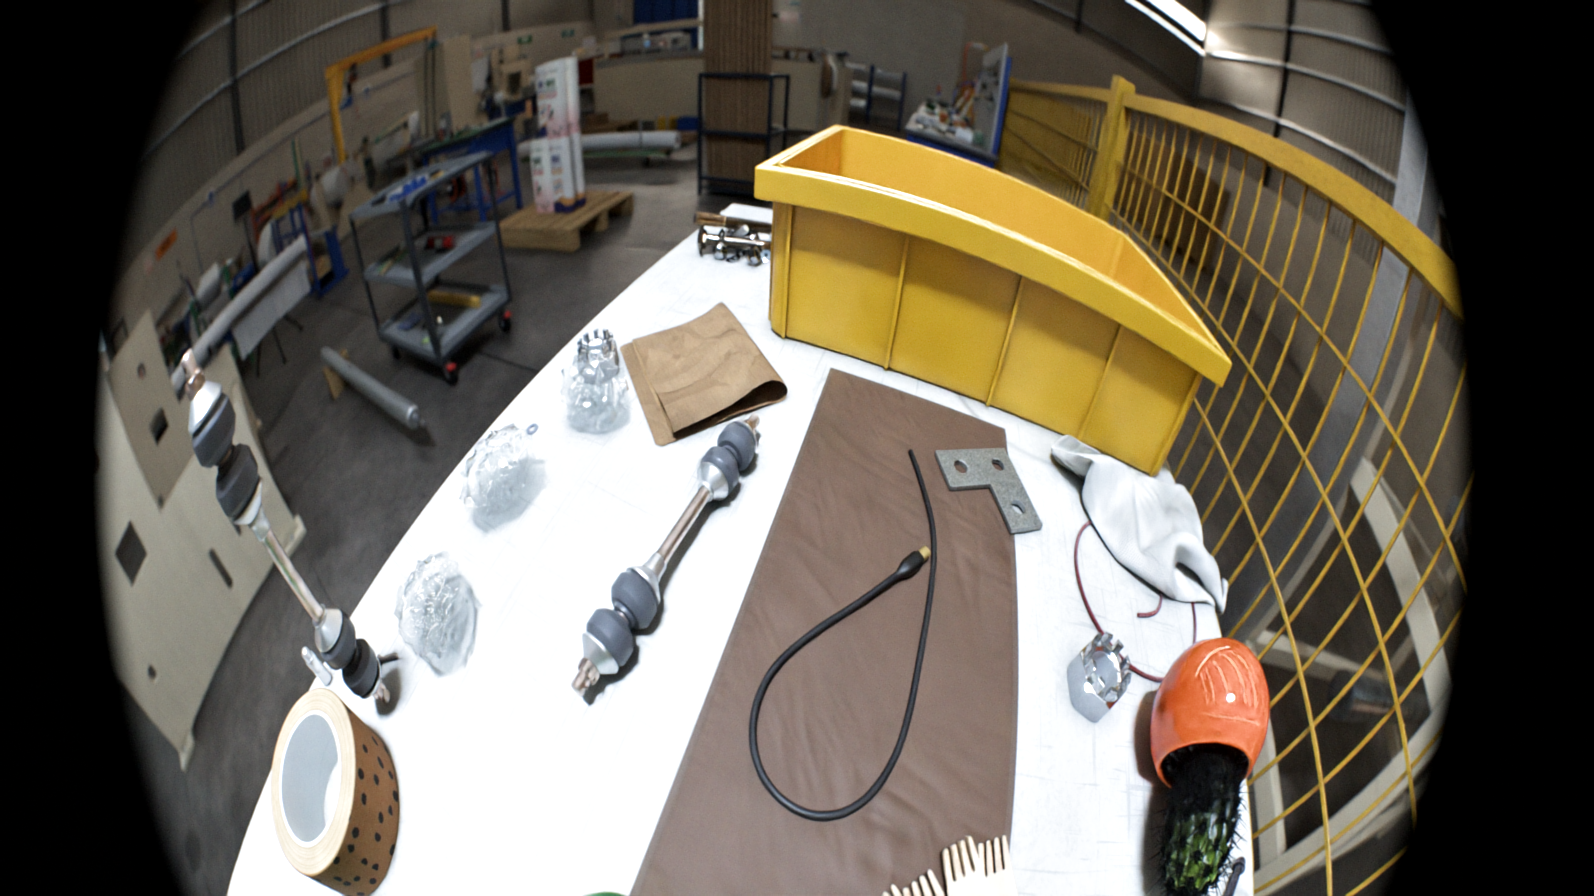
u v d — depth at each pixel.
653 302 0.581
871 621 0.306
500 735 0.224
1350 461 0.287
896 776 0.237
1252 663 0.151
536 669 0.258
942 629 0.303
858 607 0.309
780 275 0.493
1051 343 0.415
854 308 0.484
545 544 0.324
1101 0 9.268
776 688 0.271
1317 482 0.184
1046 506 0.389
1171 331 0.328
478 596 0.284
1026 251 0.365
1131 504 0.353
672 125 6.283
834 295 0.484
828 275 0.474
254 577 0.790
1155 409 0.390
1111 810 0.206
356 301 2.536
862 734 0.254
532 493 0.355
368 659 0.188
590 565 0.317
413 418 1.333
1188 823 0.141
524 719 0.235
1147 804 0.201
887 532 0.357
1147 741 0.233
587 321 2.134
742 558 0.334
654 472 0.383
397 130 4.969
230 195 3.088
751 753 0.240
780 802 0.222
